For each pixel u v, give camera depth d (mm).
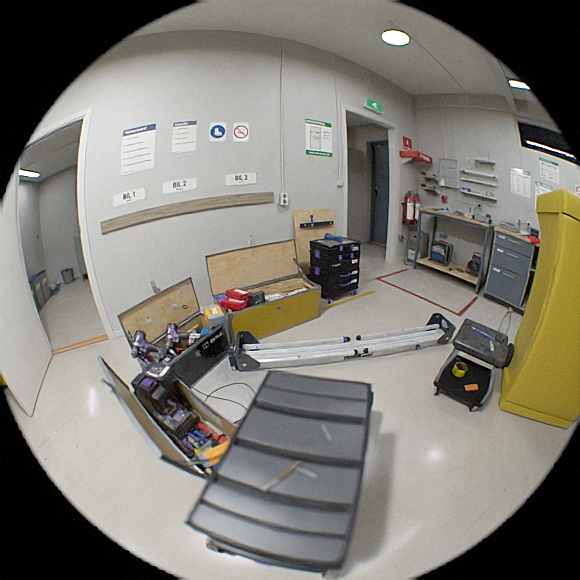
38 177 1754
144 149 1303
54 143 1185
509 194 1945
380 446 905
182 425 860
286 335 1810
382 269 3173
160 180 1498
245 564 347
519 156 1539
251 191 1966
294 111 1832
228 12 686
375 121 2410
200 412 1010
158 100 1150
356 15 774
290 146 1978
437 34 688
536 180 1450
